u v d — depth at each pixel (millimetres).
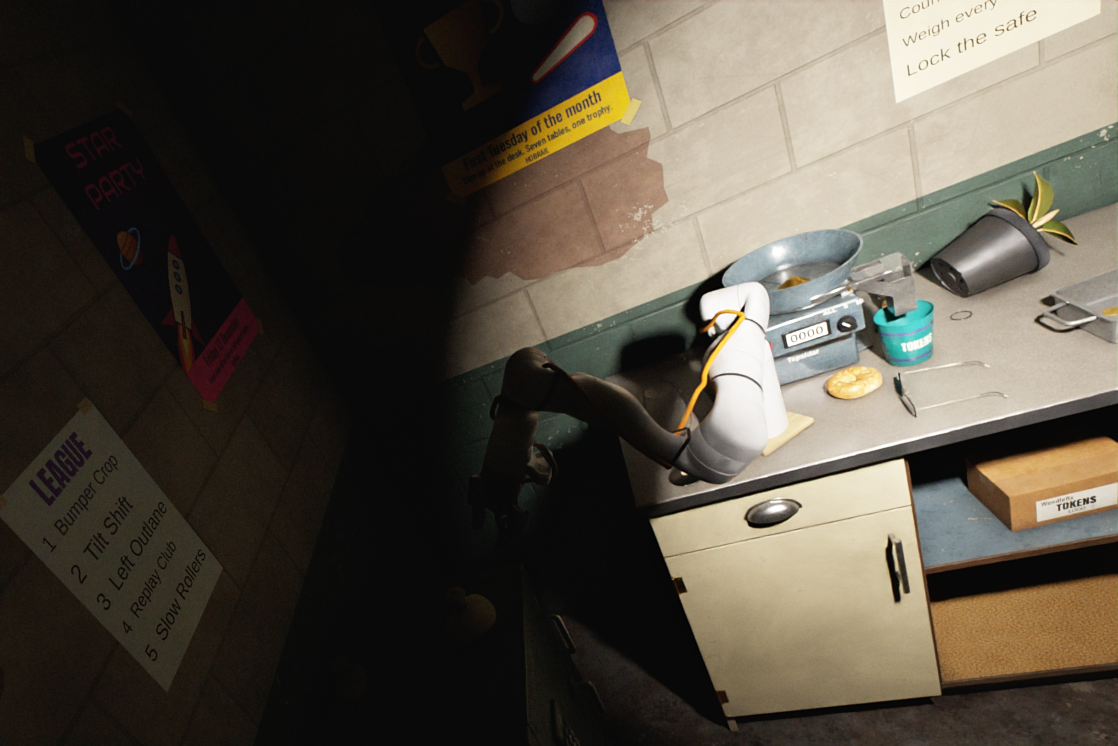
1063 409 1147
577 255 1733
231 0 1575
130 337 1327
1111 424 1480
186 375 1450
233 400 1582
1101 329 1179
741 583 1549
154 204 1538
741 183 1554
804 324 1360
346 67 1602
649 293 1747
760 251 1494
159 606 1178
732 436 999
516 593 1461
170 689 1145
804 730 1785
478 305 1873
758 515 1415
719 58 1429
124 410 1250
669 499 1436
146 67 1695
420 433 2168
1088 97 1329
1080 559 1650
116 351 1279
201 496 1371
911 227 1527
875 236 1554
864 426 1314
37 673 941
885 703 1734
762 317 1222
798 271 1455
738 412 1025
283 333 1912
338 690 1445
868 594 1486
